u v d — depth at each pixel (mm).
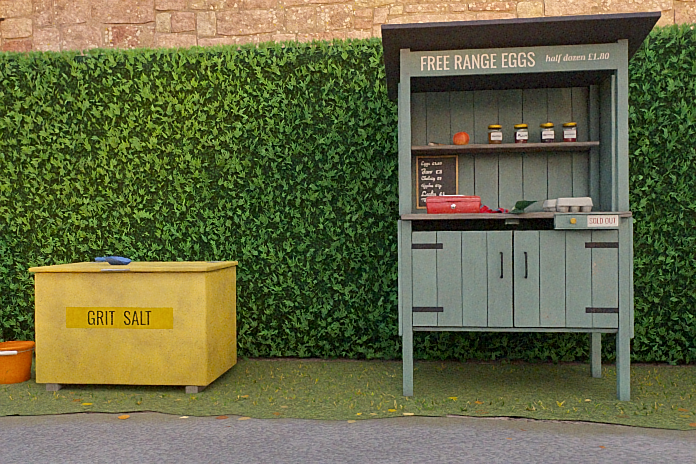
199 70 3731
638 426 2441
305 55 3712
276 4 6321
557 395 2880
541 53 2813
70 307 3034
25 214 3820
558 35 2760
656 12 2606
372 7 6228
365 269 3580
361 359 3732
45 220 3802
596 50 2787
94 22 6534
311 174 3633
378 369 3441
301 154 3644
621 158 2780
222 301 3207
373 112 3607
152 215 3727
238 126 3653
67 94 3774
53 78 3798
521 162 3295
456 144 3206
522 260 2832
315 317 3630
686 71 3431
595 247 2796
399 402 2785
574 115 3264
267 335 3708
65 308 3038
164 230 3719
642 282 3411
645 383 3036
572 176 3269
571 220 2728
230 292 3347
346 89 3630
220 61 3679
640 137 3441
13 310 3813
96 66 3835
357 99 3621
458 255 2863
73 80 3822
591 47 2790
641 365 3509
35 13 6597
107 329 3015
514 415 2575
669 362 3569
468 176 3325
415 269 2885
